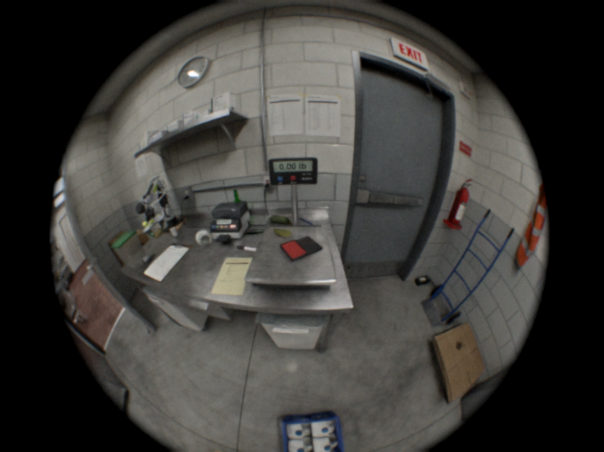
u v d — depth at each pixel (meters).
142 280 0.495
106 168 0.591
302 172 0.602
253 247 0.739
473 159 0.604
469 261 0.841
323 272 0.489
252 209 1.039
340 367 0.841
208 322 1.150
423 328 0.957
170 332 0.945
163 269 0.566
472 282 0.756
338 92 0.591
